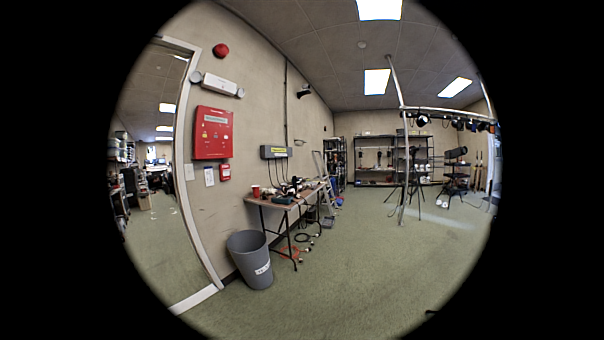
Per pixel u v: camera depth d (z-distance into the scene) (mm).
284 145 1726
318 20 904
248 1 493
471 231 571
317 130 3015
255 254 712
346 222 1972
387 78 2047
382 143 4117
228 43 727
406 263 795
